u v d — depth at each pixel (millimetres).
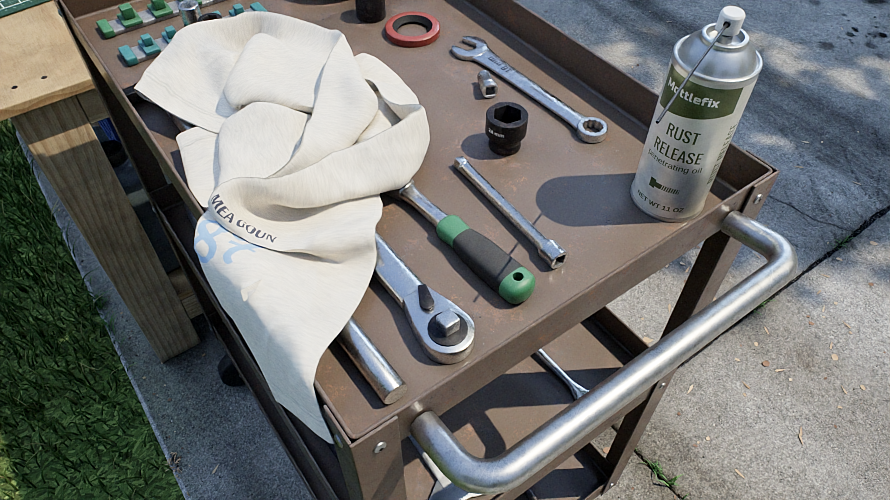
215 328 1250
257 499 1220
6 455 1272
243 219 527
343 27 788
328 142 572
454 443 425
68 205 1047
